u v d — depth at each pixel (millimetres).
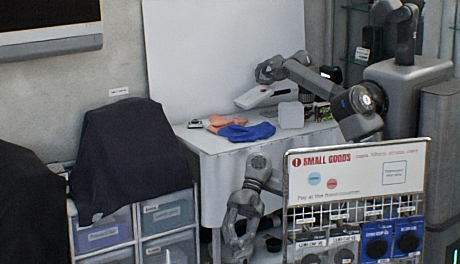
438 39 2949
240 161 2924
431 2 2933
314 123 3166
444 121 2211
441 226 2311
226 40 3241
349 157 1948
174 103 3167
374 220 2013
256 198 2205
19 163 2630
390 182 1999
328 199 1974
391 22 2326
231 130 3068
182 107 3191
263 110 3360
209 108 3262
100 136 2856
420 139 1972
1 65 2779
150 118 2975
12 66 2802
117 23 2977
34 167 2632
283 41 3399
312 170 1936
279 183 2304
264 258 3233
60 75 2911
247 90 3348
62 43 2781
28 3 2669
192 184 2934
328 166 1943
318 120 3171
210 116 3237
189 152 3326
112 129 2887
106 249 2816
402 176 2001
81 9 2778
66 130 2987
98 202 2745
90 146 2861
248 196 2198
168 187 2875
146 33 3038
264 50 3354
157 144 2920
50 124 2944
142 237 2896
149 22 3035
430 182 2285
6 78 2802
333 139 3121
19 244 2585
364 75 2322
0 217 2560
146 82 3117
